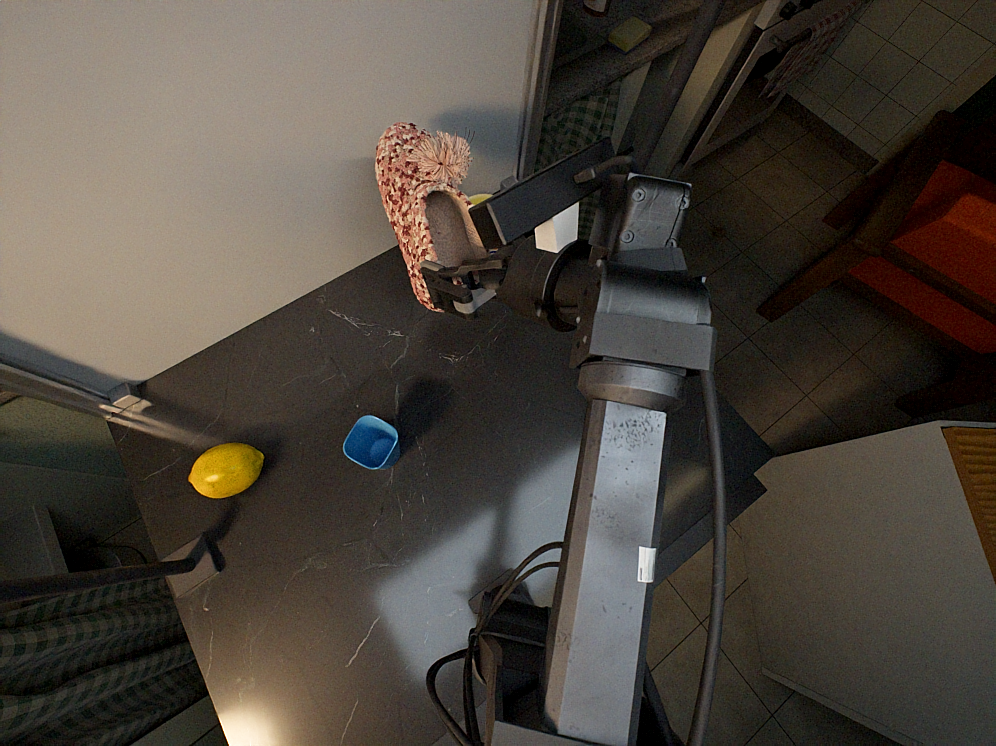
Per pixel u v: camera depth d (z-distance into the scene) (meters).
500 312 0.768
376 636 0.585
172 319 0.643
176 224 0.528
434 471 0.666
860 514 1.032
